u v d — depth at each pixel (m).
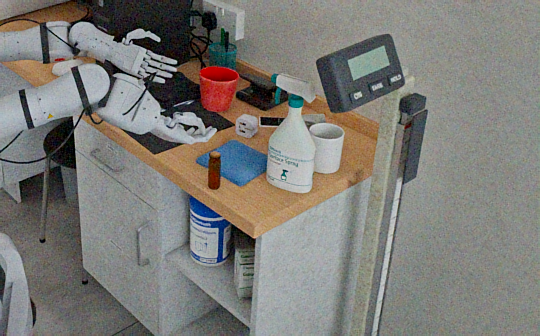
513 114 1.599
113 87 1.558
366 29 1.850
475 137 1.690
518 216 1.659
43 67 2.368
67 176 2.904
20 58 2.037
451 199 1.792
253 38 2.195
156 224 2.018
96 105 1.593
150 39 2.222
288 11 2.048
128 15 2.141
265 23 2.135
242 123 1.935
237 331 2.199
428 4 1.689
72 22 2.653
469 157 1.718
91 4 2.563
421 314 1.975
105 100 1.544
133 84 1.553
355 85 1.470
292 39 2.067
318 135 1.814
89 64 1.556
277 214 1.658
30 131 2.913
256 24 2.167
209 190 1.743
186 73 2.289
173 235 2.042
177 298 2.155
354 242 1.903
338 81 1.453
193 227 1.968
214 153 1.722
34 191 3.079
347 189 1.791
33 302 2.323
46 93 1.553
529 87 1.552
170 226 2.021
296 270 1.790
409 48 1.764
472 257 1.791
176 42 2.288
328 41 1.962
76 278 2.605
